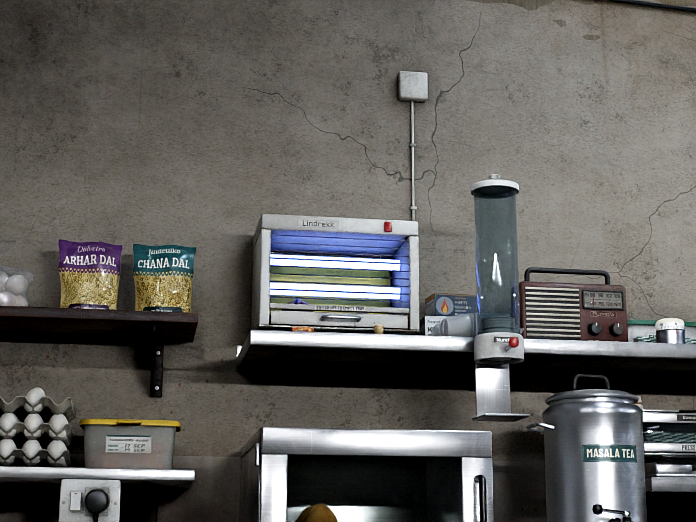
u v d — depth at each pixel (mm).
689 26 3142
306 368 2754
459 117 2970
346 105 2928
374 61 2967
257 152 2861
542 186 2964
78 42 2851
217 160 2840
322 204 2858
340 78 2942
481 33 3035
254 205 2830
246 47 2919
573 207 2965
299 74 2926
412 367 2732
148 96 2849
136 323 2509
